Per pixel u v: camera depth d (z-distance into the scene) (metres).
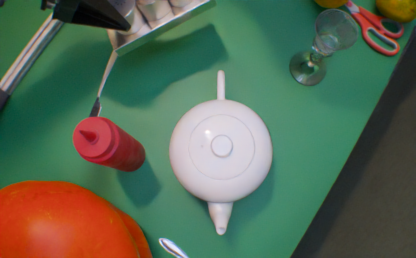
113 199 0.521
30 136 0.540
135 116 0.545
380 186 0.775
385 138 0.941
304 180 0.524
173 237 0.509
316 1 0.550
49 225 0.323
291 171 0.526
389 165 0.801
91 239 0.336
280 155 0.531
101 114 0.546
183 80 0.555
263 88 0.552
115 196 0.521
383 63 0.559
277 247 0.505
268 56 0.562
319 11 0.577
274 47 0.565
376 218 0.692
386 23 0.573
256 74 0.556
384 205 0.695
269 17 0.575
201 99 0.549
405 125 0.856
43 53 0.567
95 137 0.361
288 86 0.552
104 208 0.368
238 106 0.436
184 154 0.418
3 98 0.525
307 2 0.581
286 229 0.510
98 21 0.405
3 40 0.574
